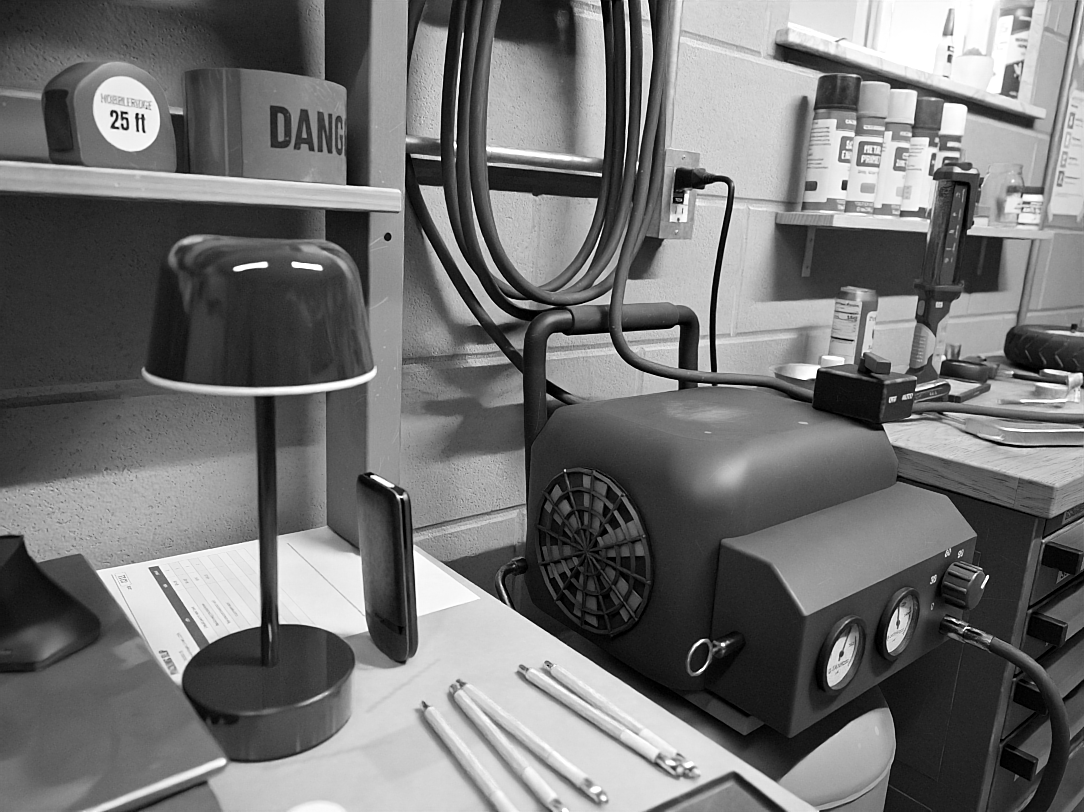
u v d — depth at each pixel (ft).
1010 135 5.647
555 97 3.110
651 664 2.335
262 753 1.576
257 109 1.911
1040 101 5.836
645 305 3.105
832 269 4.576
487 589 3.416
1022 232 5.311
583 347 3.487
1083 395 4.468
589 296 2.947
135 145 1.844
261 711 1.560
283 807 1.470
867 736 2.493
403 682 1.877
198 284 1.371
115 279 2.280
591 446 2.481
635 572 2.342
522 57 2.978
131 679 1.505
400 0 2.220
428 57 2.741
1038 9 5.654
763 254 4.142
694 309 3.891
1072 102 6.184
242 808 1.462
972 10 5.885
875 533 2.344
